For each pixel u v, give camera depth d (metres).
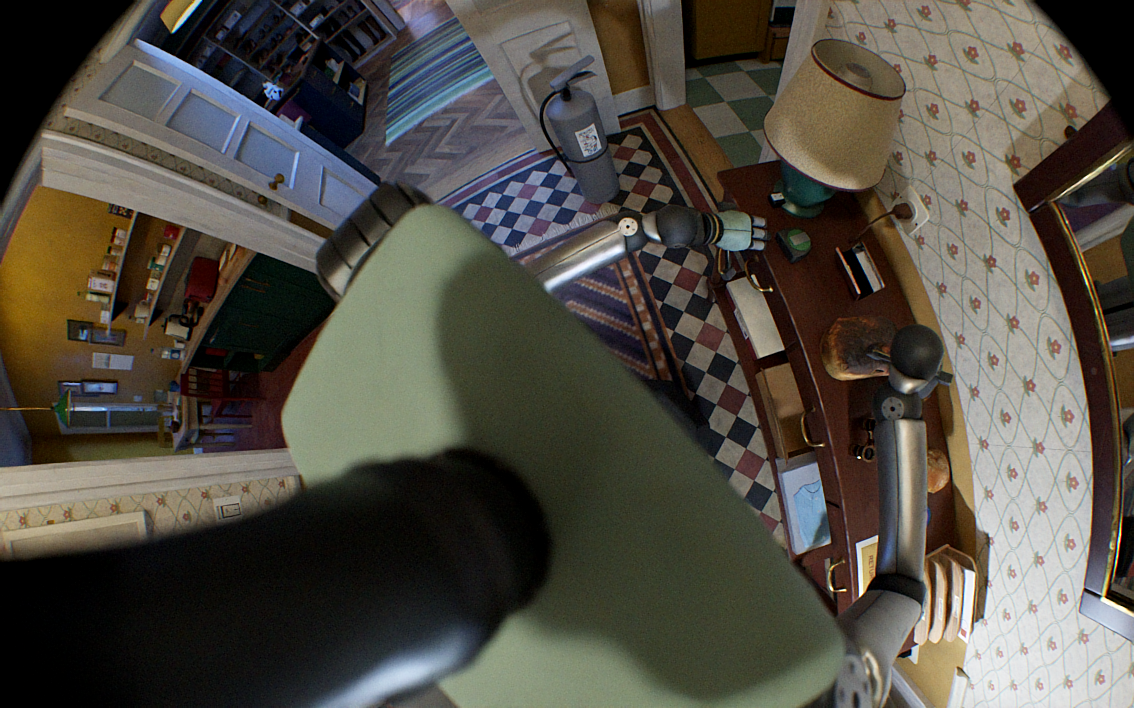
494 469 0.113
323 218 1.069
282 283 1.389
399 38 2.000
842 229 0.536
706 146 1.323
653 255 1.438
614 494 0.103
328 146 1.280
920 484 0.295
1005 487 0.329
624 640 0.104
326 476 0.140
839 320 0.496
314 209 1.015
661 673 0.101
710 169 1.331
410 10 2.011
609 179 1.325
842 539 0.629
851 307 0.548
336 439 0.136
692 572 0.098
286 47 1.402
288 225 0.963
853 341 0.476
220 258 1.182
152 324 1.182
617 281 1.482
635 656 0.103
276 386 2.269
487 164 1.650
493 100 1.641
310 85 1.260
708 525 0.098
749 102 1.228
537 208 1.576
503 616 0.081
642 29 0.862
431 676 0.055
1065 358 0.163
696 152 1.341
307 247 1.087
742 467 1.377
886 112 0.216
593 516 0.105
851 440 0.563
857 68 0.198
